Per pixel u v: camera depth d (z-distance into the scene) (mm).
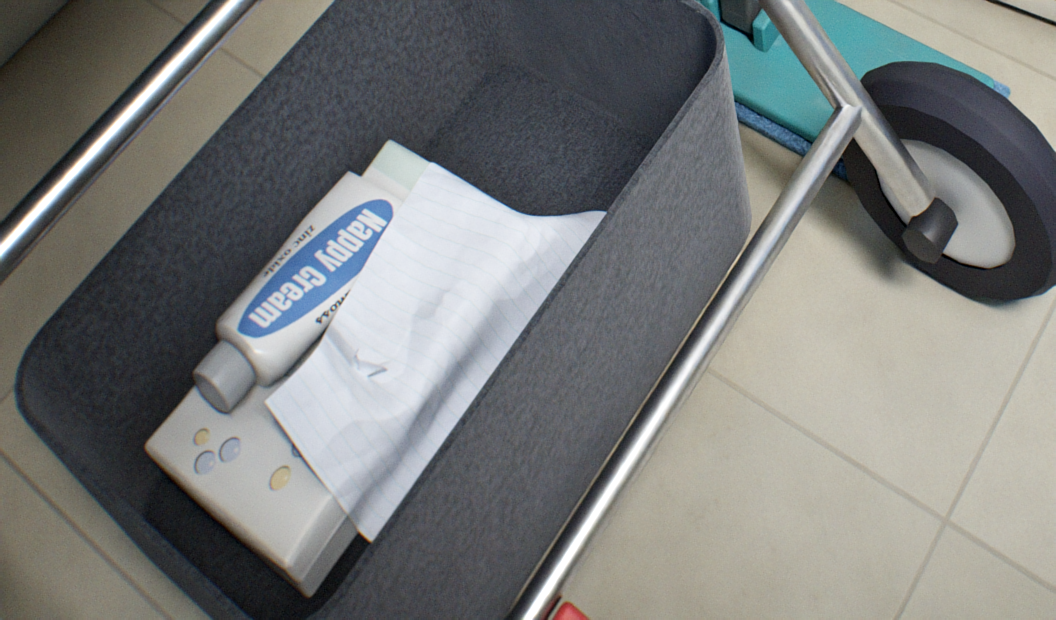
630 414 730
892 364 912
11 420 938
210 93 1098
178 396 724
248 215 729
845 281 951
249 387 694
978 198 855
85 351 658
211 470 685
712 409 904
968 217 875
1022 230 843
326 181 775
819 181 796
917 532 845
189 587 617
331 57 747
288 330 700
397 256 743
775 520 857
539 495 669
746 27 1048
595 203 815
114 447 692
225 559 703
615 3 761
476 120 858
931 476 865
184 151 1066
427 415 719
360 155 794
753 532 853
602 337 674
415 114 827
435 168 783
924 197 841
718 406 905
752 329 936
